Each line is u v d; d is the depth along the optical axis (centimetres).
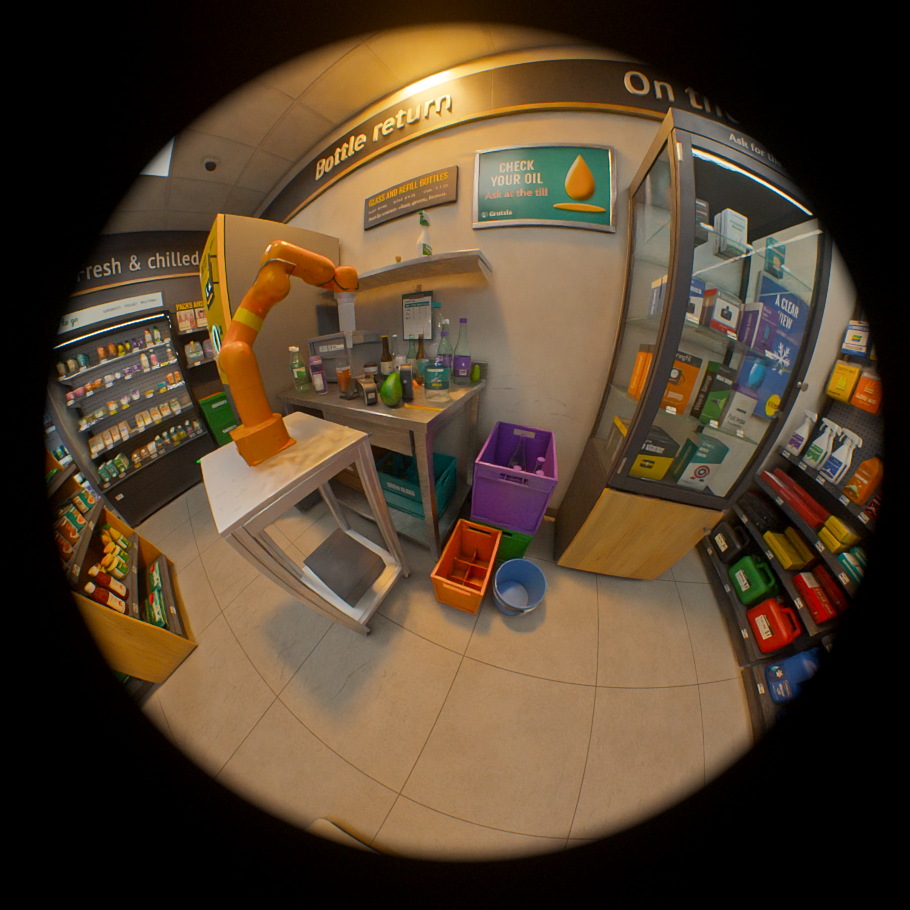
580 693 39.2
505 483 70.2
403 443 59.7
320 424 53.0
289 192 66.2
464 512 130.5
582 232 51.7
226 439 148.0
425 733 30.1
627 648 50.0
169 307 67.5
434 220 67.3
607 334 69.2
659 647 44.9
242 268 44.5
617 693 34.8
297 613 60.6
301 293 77.9
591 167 32.8
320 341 86.3
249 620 48.3
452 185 53.9
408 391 64.9
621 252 49.7
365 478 52.4
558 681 45.3
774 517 35.8
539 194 47.7
